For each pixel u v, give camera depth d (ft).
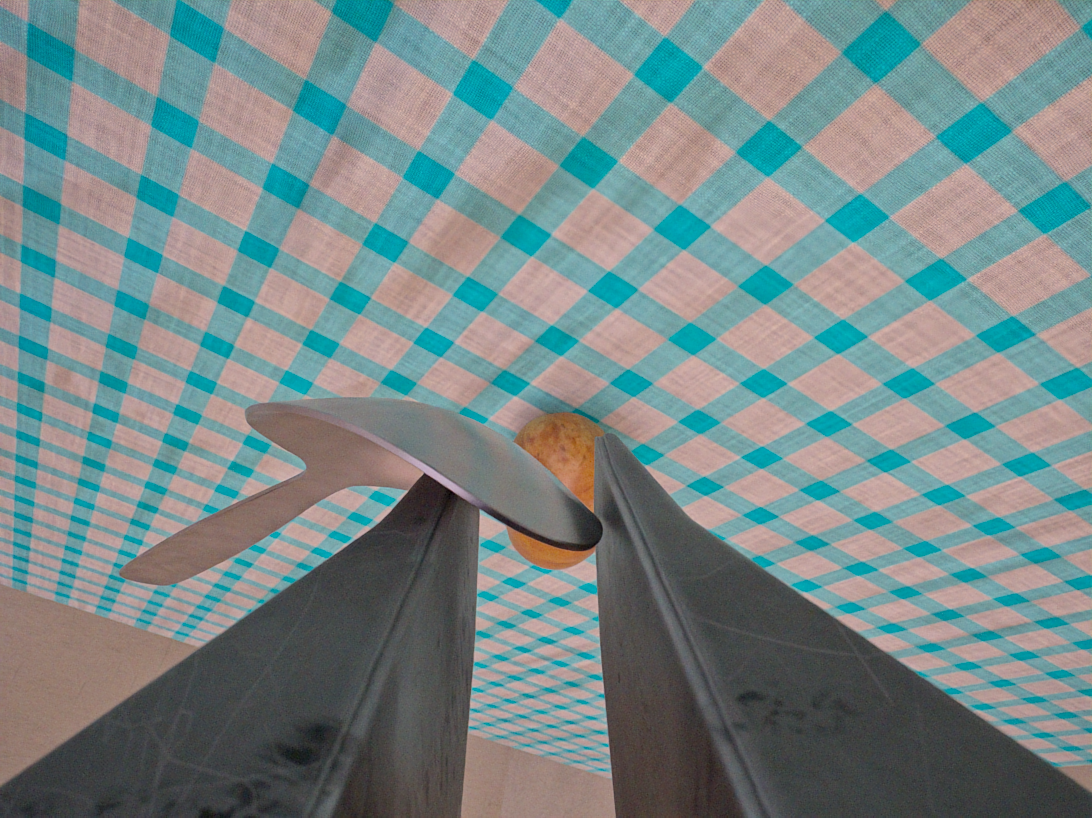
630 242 0.806
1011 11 0.565
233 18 0.674
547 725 2.591
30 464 1.538
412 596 0.196
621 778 0.259
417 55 0.673
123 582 2.078
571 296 0.887
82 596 2.258
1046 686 1.592
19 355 1.201
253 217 0.869
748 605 0.189
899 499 1.116
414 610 0.191
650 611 0.203
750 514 1.223
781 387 0.956
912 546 1.219
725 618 0.183
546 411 1.084
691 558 0.213
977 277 0.768
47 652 4.064
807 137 0.675
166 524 1.680
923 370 0.889
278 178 0.816
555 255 0.839
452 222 0.825
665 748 0.189
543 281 0.875
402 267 0.895
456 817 0.263
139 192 0.867
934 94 0.625
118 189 0.869
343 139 0.760
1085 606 1.284
